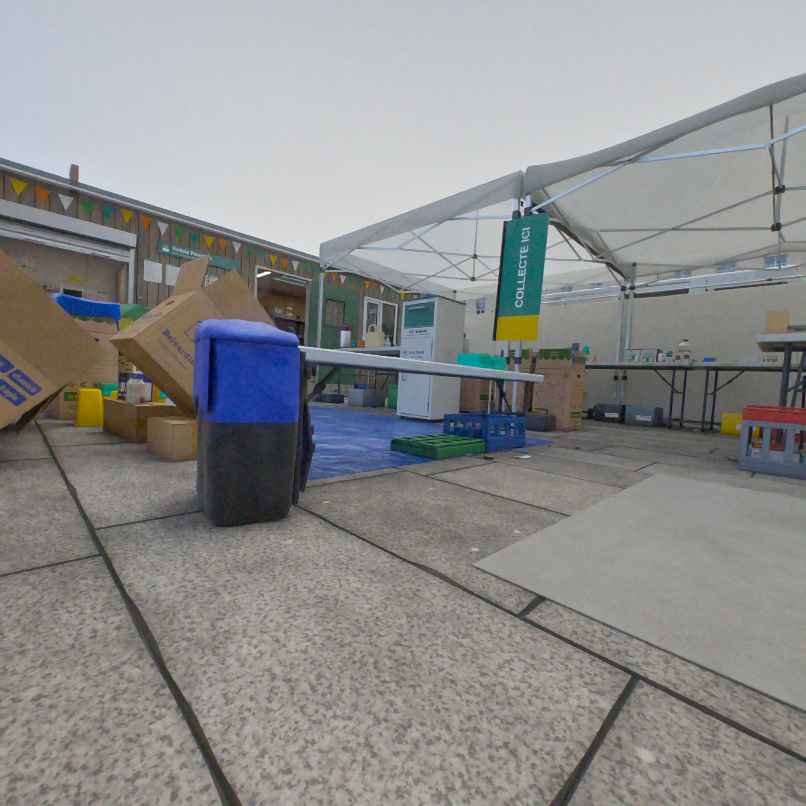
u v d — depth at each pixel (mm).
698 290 5765
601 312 5725
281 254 6687
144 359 1512
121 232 4986
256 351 850
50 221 4516
